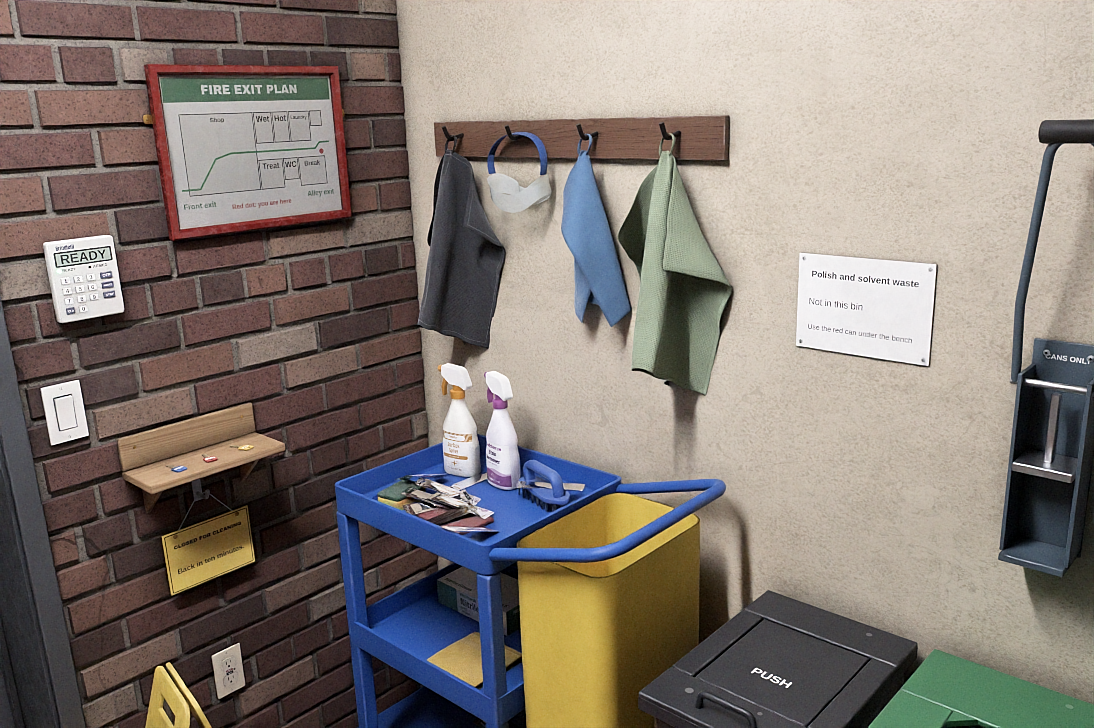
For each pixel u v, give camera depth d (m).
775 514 1.798
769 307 1.704
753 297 1.722
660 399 1.926
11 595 1.855
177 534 1.960
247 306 2.026
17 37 1.619
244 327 2.028
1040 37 1.313
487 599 1.733
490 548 1.709
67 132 1.703
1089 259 1.334
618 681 1.661
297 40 2.014
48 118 1.669
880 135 1.496
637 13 1.753
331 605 2.332
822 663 1.576
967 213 1.433
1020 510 1.474
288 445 2.167
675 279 1.775
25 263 1.686
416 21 2.164
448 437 2.156
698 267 1.708
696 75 1.698
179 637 2.037
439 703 2.453
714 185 1.724
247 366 2.057
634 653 1.687
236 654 2.137
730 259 1.737
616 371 1.990
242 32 1.924
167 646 2.011
